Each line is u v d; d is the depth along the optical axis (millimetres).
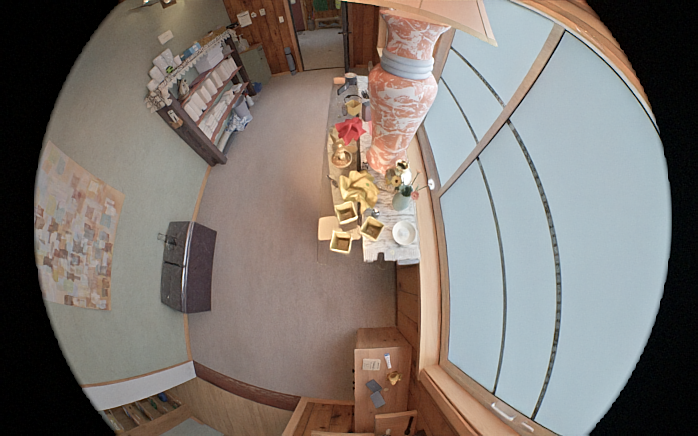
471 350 489
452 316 695
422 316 788
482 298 504
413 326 952
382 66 468
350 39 2079
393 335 1154
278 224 1714
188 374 999
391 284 1518
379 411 742
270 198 1807
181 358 1035
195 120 1360
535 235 301
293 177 1879
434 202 950
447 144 823
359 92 1249
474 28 175
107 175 480
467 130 623
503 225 432
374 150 896
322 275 1556
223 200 1822
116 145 514
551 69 130
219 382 1118
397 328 1340
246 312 1435
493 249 477
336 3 2993
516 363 255
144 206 966
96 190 368
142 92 600
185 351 1143
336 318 1433
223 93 1912
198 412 855
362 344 1006
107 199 500
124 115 498
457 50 501
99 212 416
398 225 879
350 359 1305
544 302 237
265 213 1754
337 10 3315
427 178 1030
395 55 400
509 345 312
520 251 353
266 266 1583
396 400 770
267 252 1626
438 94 811
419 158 1077
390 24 307
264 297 1489
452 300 720
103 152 384
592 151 108
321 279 1545
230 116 2243
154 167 1049
